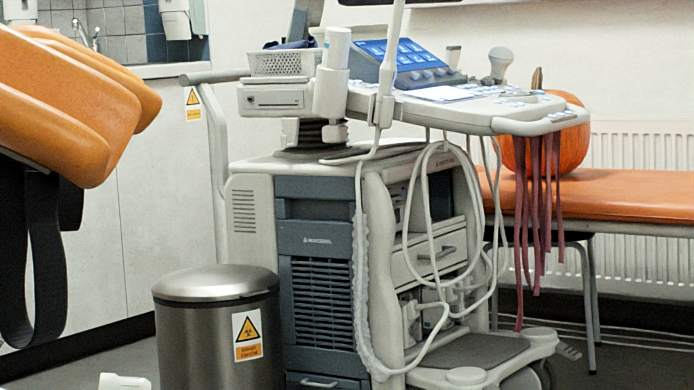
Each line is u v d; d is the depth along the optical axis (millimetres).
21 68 1518
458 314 2888
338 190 2777
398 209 2895
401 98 2647
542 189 3147
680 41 3662
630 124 3652
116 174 3826
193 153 4088
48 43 2055
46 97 1515
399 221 2901
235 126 4216
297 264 2903
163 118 3971
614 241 3740
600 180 3251
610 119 3687
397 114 2650
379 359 2779
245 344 2685
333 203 2827
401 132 4319
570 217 3019
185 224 4072
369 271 2760
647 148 3638
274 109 2876
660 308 3819
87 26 4443
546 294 4054
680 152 3578
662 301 3815
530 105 2741
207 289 2661
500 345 2939
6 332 1528
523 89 2972
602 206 2960
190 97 4065
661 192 2993
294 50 2847
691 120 3536
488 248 3378
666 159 3605
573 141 3237
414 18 4219
